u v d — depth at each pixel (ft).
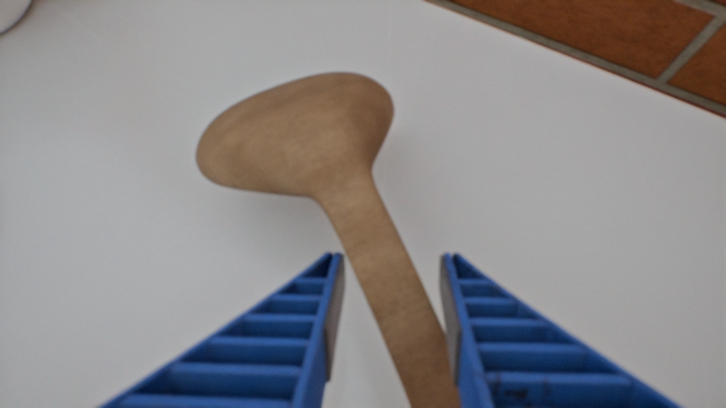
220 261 0.640
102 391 0.573
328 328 0.303
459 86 0.759
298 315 0.312
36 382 0.576
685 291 0.629
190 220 0.663
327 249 0.648
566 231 0.662
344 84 0.494
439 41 0.796
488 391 0.238
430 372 0.371
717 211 0.676
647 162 0.707
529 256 0.647
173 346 0.595
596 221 0.668
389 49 0.788
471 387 0.258
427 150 0.712
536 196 0.683
